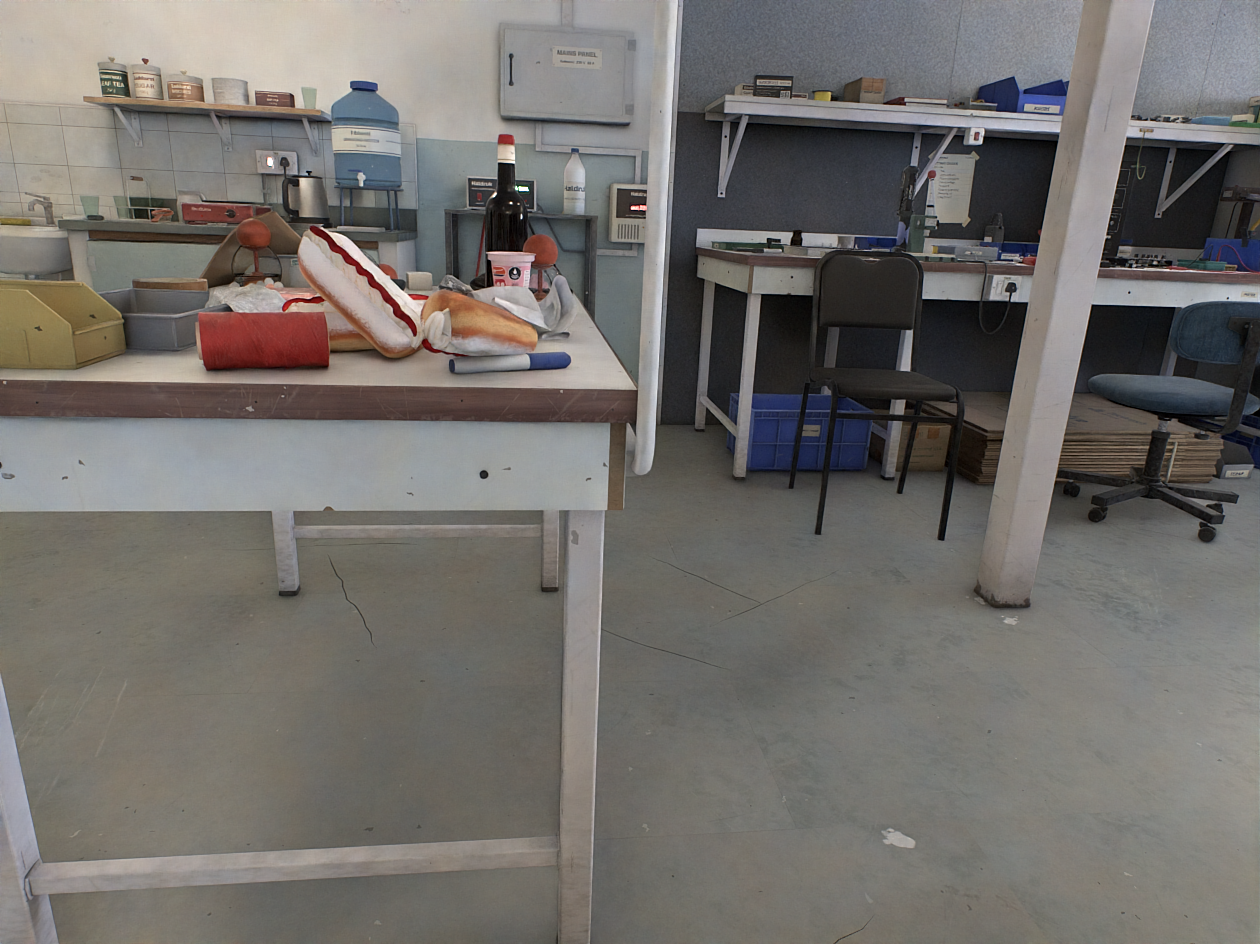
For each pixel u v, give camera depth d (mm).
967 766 1466
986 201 3745
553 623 1923
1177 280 3014
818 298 2820
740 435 3025
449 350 793
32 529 2342
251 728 1488
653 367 768
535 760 1433
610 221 3499
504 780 1379
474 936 1077
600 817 1302
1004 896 1179
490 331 792
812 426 3175
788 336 3826
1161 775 1464
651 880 1181
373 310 899
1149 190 3821
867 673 1762
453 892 1146
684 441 3599
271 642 1786
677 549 2394
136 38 3157
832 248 2939
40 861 944
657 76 694
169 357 867
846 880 1196
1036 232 3817
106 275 2897
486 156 3434
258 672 1669
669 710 1597
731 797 1361
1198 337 2452
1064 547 2538
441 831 1258
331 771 1383
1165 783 1443
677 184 3560
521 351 893
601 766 1424
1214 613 2123
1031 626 2009
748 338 2917
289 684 1631
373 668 1701
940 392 2436
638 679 1702
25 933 934
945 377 3982
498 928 1091
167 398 746
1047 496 2021
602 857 1220
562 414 795
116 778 1344
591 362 947
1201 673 1821
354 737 1475
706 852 1239
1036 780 1436
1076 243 1834
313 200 3174
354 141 3045
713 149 3534
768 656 1815
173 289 1185
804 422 3165
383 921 1094
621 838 1260
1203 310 2432
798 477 3144
